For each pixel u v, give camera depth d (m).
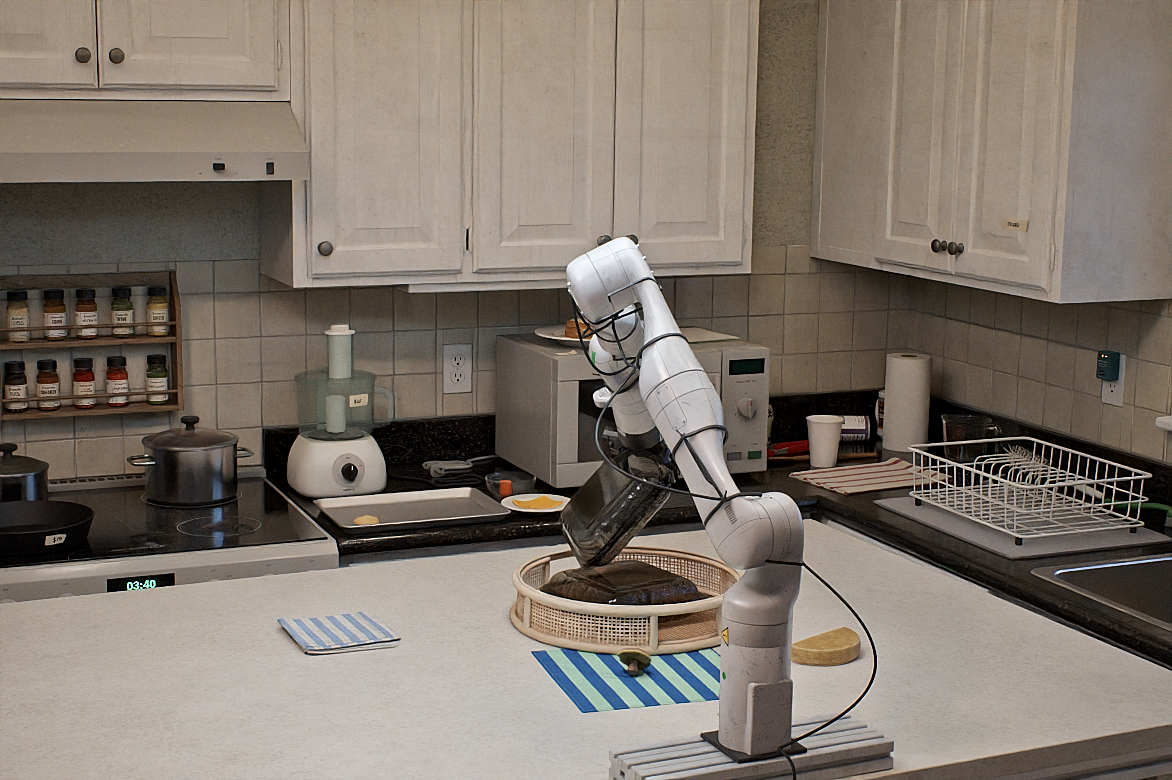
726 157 4.027
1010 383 4.284
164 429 3.948
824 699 2.648
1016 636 2.965
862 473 4.109
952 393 4.508
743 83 4.013
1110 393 3.952
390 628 2.944
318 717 2.543
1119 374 3.922
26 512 3.530
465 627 2.969
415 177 3.748
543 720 2.544
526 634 2.921
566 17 3.822
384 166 3.717
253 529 3.536
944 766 2.404
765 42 4.383
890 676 2.756
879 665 2.807
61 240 3.800
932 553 3.496
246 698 2.616
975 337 4.405
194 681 2.686
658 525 3.753
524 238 3.873
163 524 3.564
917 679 2.744
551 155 3.860
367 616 2.981
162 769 2.344
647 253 3.989
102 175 3.364
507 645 2.878
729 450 4.024
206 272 3.928
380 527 3.531
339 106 3.664
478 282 3.881
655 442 2.906
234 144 3.475
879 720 2.564
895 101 4.110
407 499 3.789
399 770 2.353
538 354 3.923
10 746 2.416
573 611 2.856
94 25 3.450
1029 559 3.406
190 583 3.363
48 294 3.762
